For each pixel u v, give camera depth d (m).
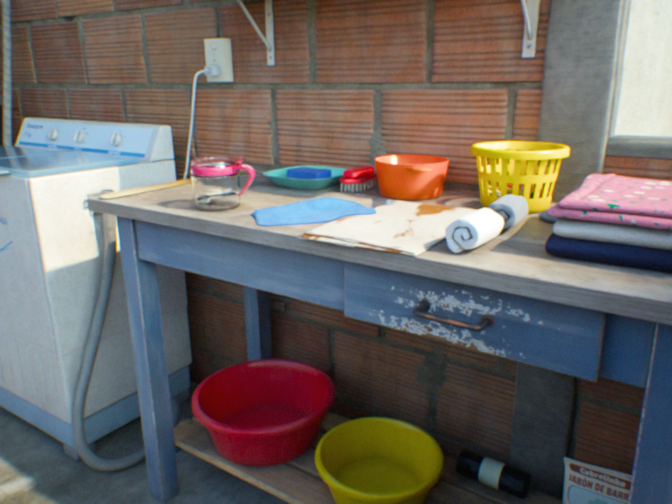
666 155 1.054
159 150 1.687
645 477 0.757
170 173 1.733
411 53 1.292
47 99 2.163
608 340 0.748
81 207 1.512
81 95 2.035
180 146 1.809
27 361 1.646
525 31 1.140
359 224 0.984
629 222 0.740
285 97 1.523
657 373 0.716
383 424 1.378
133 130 1.741
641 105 1.485
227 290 1.847
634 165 1.092
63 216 1.476
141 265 1.305
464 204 1.165
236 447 1.339
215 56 1.583
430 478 1.172
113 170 1.573
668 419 0.722
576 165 1.138
